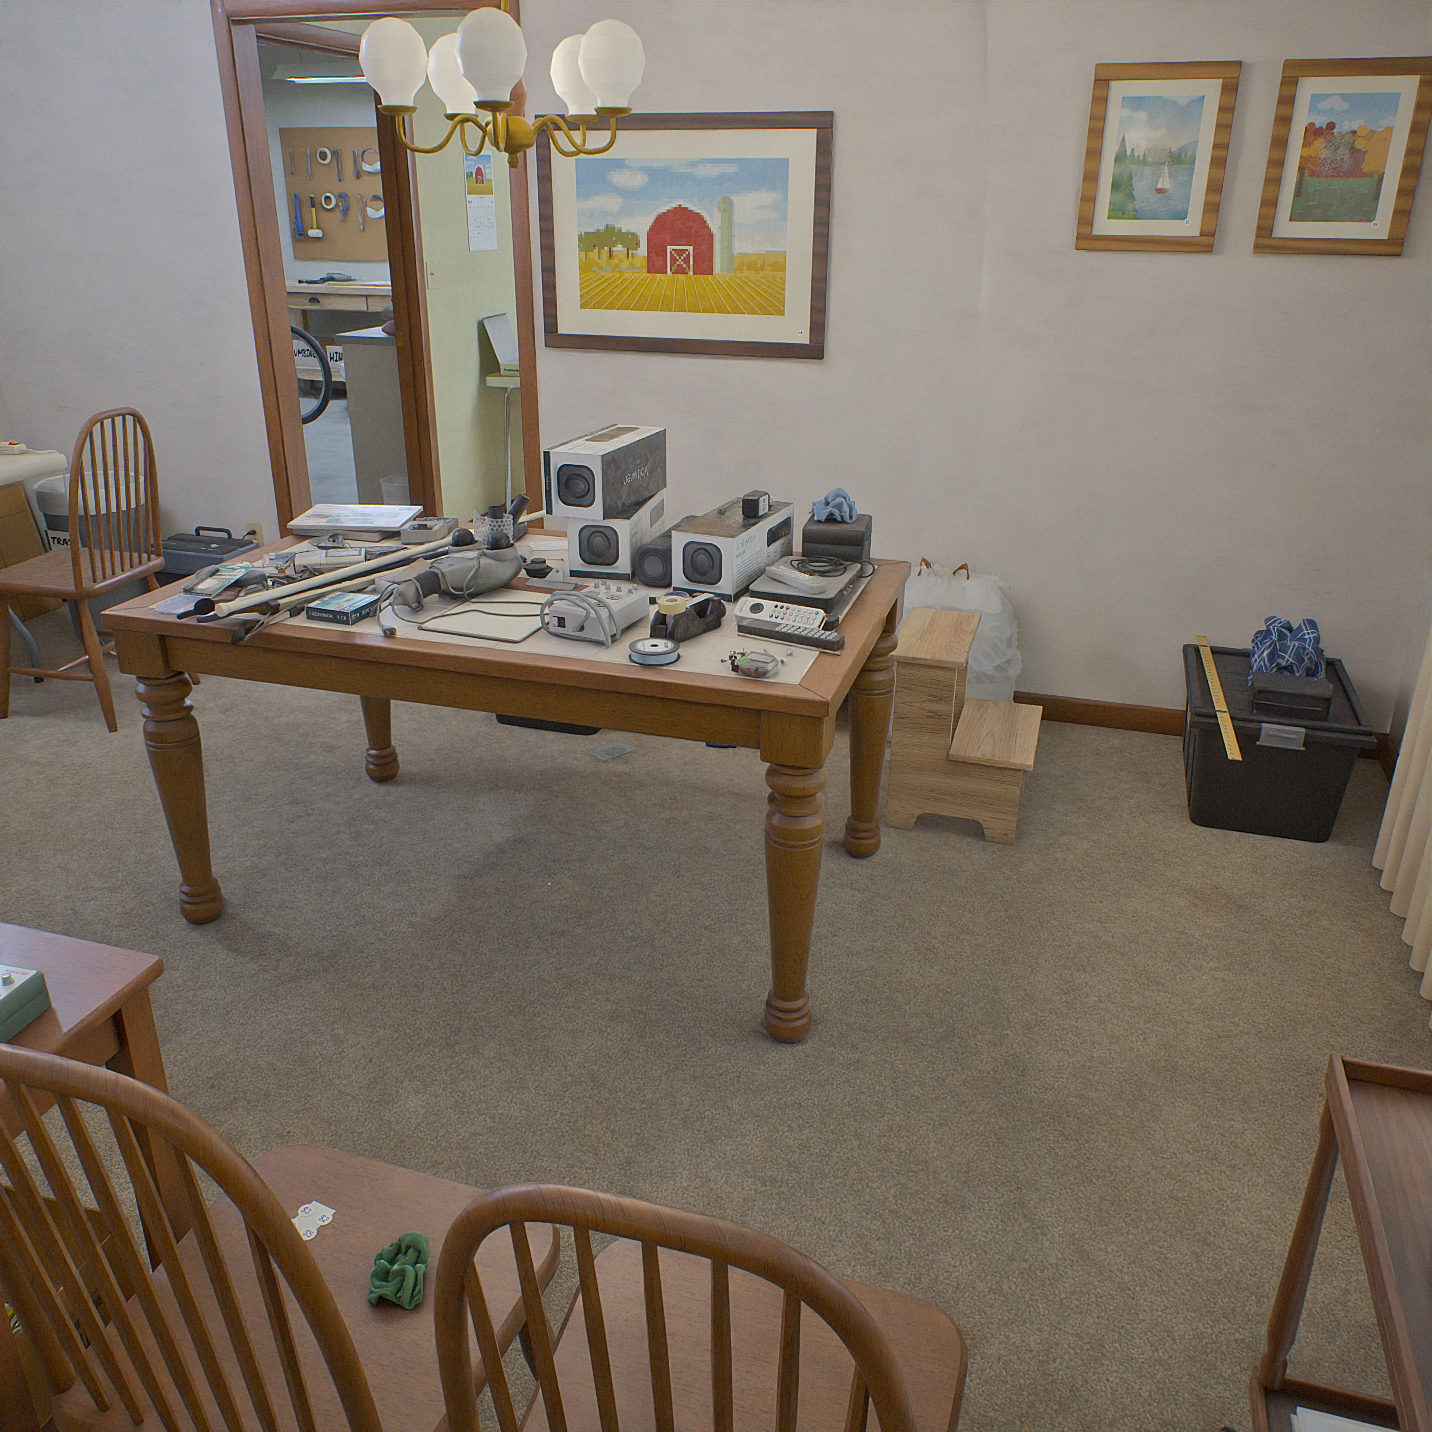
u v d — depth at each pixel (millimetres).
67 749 3714
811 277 3656
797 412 3852
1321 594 3587
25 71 4217
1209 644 3735
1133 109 3263
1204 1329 1837
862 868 3087
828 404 3814
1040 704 3952
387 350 5954
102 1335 1127
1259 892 2996
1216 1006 2572
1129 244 3371
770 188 3610
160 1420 1196
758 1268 768
